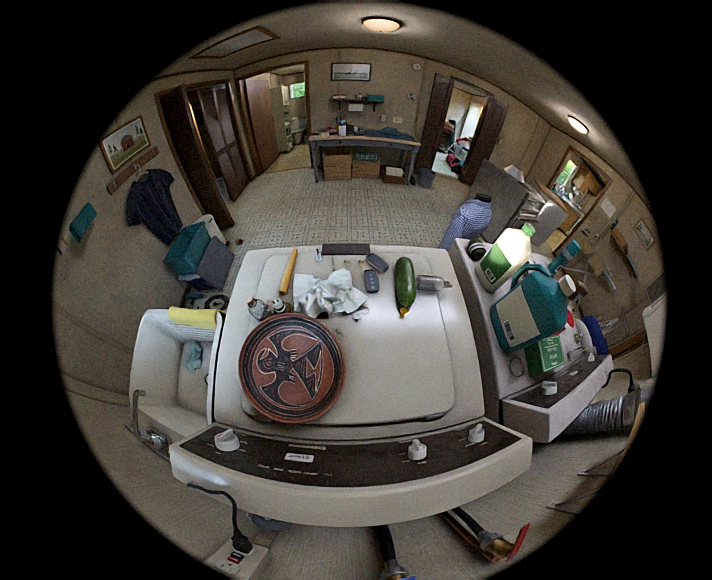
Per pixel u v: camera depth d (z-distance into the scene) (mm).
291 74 1881
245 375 327
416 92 1416
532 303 312
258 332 371
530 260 626
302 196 2223
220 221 1808
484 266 500
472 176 2649
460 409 359
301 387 351
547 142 1312
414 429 340
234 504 107
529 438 183
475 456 200
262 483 155
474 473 166
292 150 3360
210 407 375
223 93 872
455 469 184
